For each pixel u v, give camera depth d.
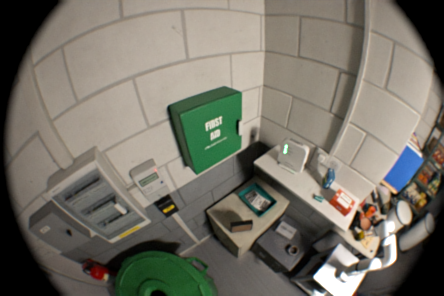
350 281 0.583
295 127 0.858
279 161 0.892
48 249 0.317
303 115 0.775
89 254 0.583
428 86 0.145
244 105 0.891
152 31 0.383
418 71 0.167
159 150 0.671
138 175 0.582
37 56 0.120
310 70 0.611
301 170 0.796
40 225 0.229
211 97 0.612
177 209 0.856
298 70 0.664
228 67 0.678
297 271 1.204
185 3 0.378
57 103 0.268
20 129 0.154
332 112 0.622
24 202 0.187
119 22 0.288
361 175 0.596
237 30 0.582
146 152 0.628
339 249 0.845
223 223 1.096
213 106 0.589
